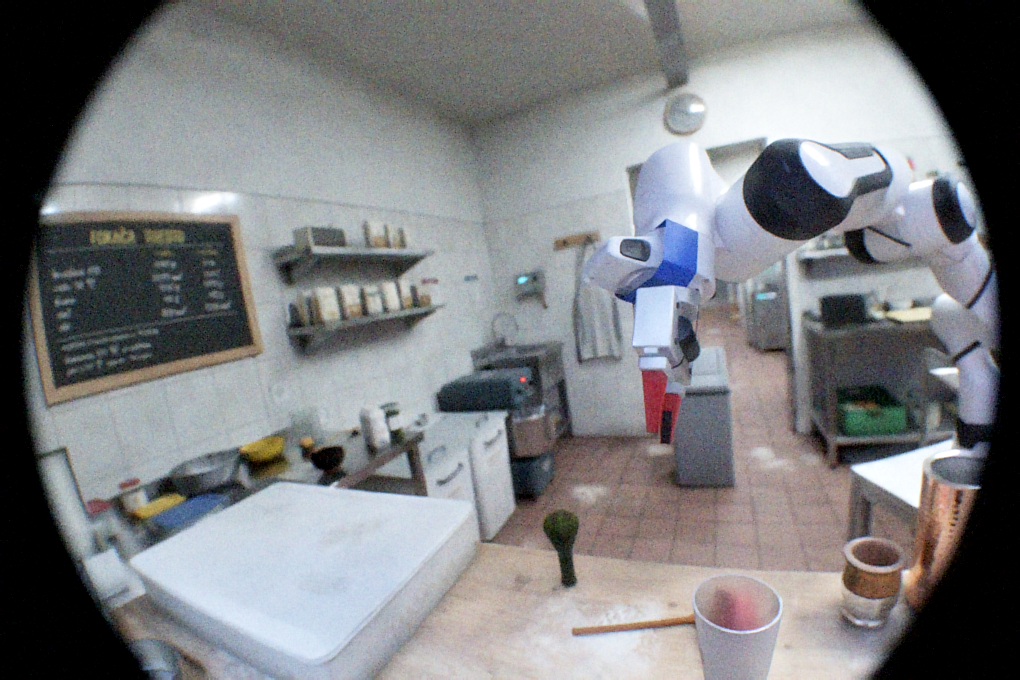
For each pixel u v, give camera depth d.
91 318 1.250
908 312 2.345
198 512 1.038
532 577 0.722
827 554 1.763
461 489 2.125
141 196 1.427
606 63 2.918
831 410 2.414
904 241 0.566
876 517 1.914
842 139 2.611
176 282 1.530
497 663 0.547
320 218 2.221
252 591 0.609
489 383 2.757
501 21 2.249
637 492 2.693
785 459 2.728
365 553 0.689
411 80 2.754
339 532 0.770
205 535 0.809
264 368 1.869
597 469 3.116
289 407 1.967
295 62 2.100
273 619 0.539
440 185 3.283
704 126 2.978
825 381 2.937
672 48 2.404
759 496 2.368
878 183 0.408
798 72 2.640
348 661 0.505
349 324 1.984
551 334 3.793
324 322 1.910
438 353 3.073
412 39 2.282
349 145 2.442
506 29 2.336
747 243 0.418
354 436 1.827
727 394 2.449
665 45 2.360
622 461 3.179
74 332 1.196
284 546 0.739
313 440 1.765
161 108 1.484
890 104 2.419
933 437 2.170
